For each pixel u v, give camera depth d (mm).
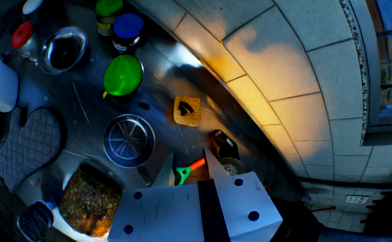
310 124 310
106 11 199
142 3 248
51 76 206
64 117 232
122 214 68
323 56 162
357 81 139
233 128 503
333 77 176
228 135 488
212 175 126
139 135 335
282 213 438
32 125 160
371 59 107
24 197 121
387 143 135
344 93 178
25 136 145
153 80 362
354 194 401
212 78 369
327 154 350
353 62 124
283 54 214
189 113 369
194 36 289
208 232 53
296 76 234
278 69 249
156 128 360
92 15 254
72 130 243
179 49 332
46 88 199
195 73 387
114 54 304
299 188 749
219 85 379
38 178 164
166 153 370
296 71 225
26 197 126
